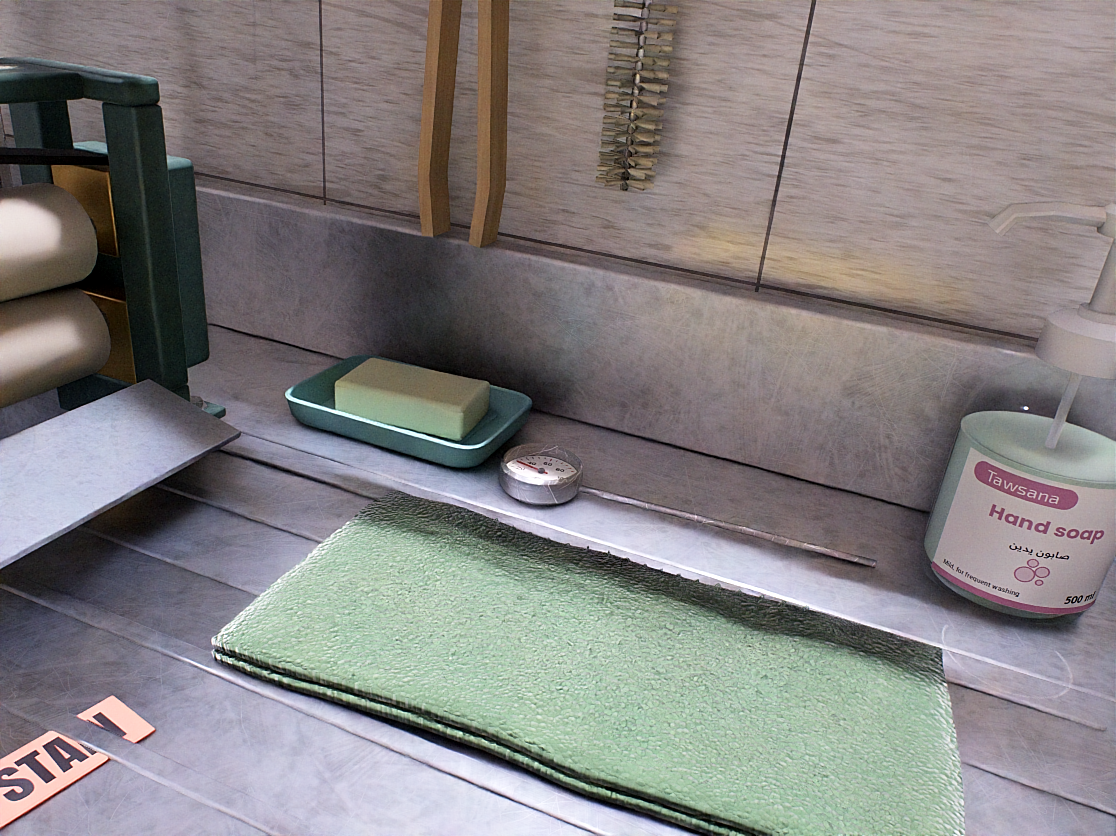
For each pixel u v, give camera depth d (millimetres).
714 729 303
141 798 274
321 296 590
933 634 388
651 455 518
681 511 452
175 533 402
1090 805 307
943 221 458
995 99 429
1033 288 454
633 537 436
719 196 497
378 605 344
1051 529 377
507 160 538
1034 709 350
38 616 344
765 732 304
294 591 348
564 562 386
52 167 428
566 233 541
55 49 640
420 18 526
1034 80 421
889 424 475
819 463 499
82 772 279
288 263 591
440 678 311
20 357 392
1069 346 366
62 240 397
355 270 572
